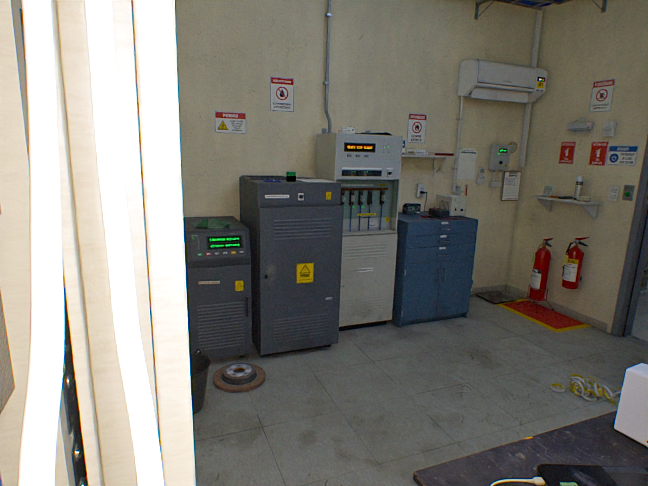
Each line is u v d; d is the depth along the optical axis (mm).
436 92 3763
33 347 71
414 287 3489
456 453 2068
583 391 2558
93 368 205
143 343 212
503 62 3734
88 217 191
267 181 2788
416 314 3557
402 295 3472
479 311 3961
